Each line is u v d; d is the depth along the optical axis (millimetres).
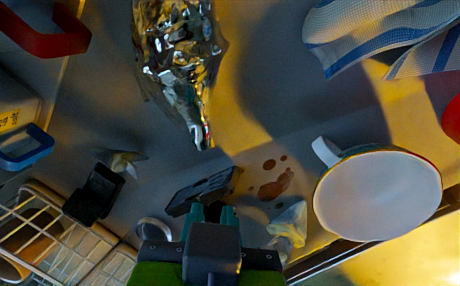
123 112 298
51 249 404
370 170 259
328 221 264
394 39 187
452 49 195
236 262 132
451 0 163
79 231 457
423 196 229
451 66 201
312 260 544
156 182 348
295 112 250
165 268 150
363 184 269
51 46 198
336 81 226
